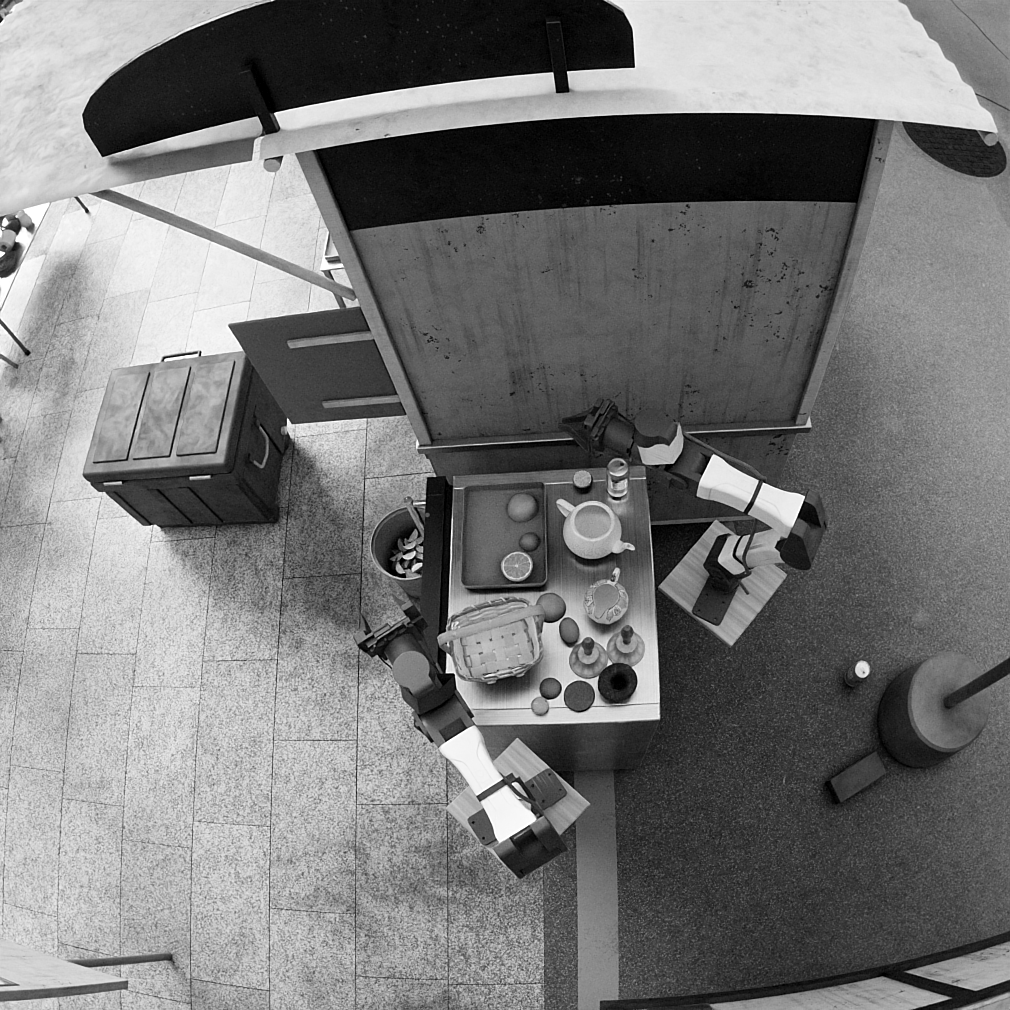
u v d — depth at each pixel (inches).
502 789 43.53
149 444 101.41
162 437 101.45
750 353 62.32
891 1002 46.90
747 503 48.84
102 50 54.22
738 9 41.40
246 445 103.70
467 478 73.60
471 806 59.10
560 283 56.76
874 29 39.22
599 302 58.36
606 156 45.50
